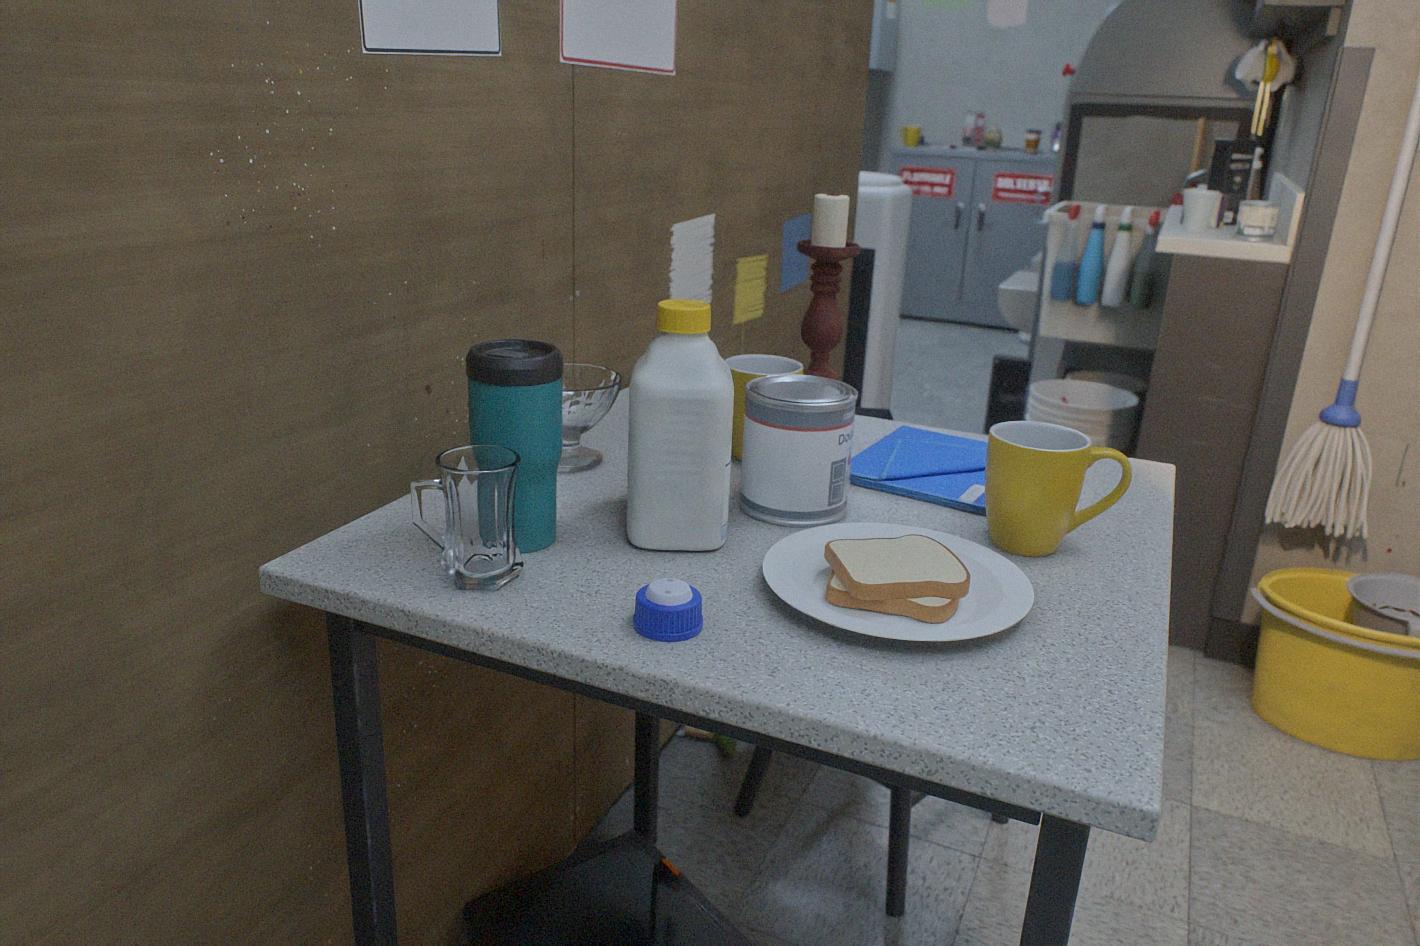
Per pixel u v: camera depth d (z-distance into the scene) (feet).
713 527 3.020
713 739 6.320
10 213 2.204
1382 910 5.200
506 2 3.595
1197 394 7.145
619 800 5.772
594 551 3.033
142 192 2.473
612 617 2.658
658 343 3.001
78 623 2.516
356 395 3.256
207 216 2.648
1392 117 6.195
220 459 2.818
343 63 2.973
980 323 18.380
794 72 6.166
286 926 3.386
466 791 4.239
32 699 2.441
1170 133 10.773
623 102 4.429
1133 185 11.049
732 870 5.287
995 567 2.920
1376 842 5.689
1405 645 6.110
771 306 6.496
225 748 3.014
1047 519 3.038
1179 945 4.928
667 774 6.009
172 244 2.571
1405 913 5.187
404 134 3.249
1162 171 10.901
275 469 3.004
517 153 3.804
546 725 4.763
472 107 3.527
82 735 2.579
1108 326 10.086
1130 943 4.928
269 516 3.014
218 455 2.810
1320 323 6.656
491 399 2.827
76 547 2.476
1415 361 6.501
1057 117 18.295
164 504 2.680
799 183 6.572
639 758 5.232
